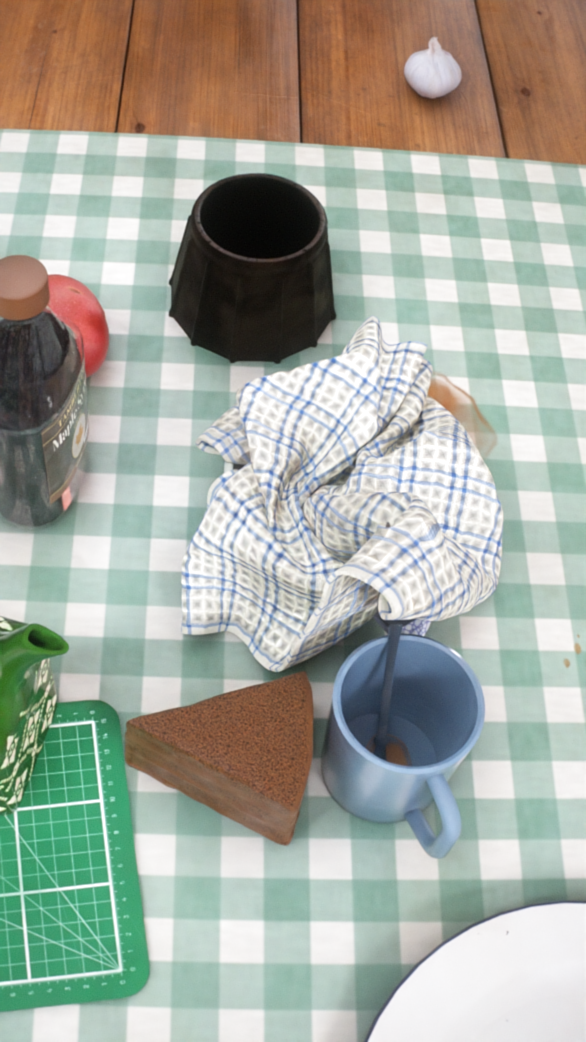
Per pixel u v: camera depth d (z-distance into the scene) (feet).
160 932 2.155
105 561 2.576
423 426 2.547
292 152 3.346
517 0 3.894
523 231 3.246
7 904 2.149
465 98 3.561
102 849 2.224
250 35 3.649
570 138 3.498
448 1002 2.068
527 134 3.489
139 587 2.548
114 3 3.699
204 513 2.663
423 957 2.167
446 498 2.321
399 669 2.269
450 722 2.275
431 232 3.211
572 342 3.034
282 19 3.711
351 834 2.289
